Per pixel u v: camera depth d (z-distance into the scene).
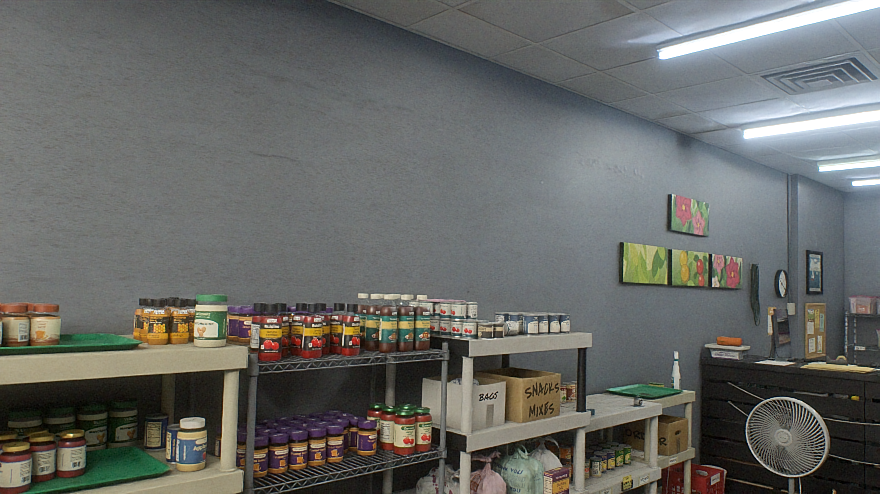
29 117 2.148
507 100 3.810
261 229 2.720
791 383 4.896
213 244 2.576
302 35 2.873
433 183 3.394
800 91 4.030
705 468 4.971
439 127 3.431
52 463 1.840
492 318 3.682
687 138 5.352
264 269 2.726
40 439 1.821
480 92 3.653
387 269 3.174
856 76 3.836
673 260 5.072
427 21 3.188
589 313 4.336
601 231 4.453
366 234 3.092
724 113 4.666
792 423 3.567
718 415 5.286
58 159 2.205
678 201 5.149
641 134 4.847
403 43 3.273
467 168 3.569
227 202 2.620
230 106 2.636
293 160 2.830
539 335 3.124
